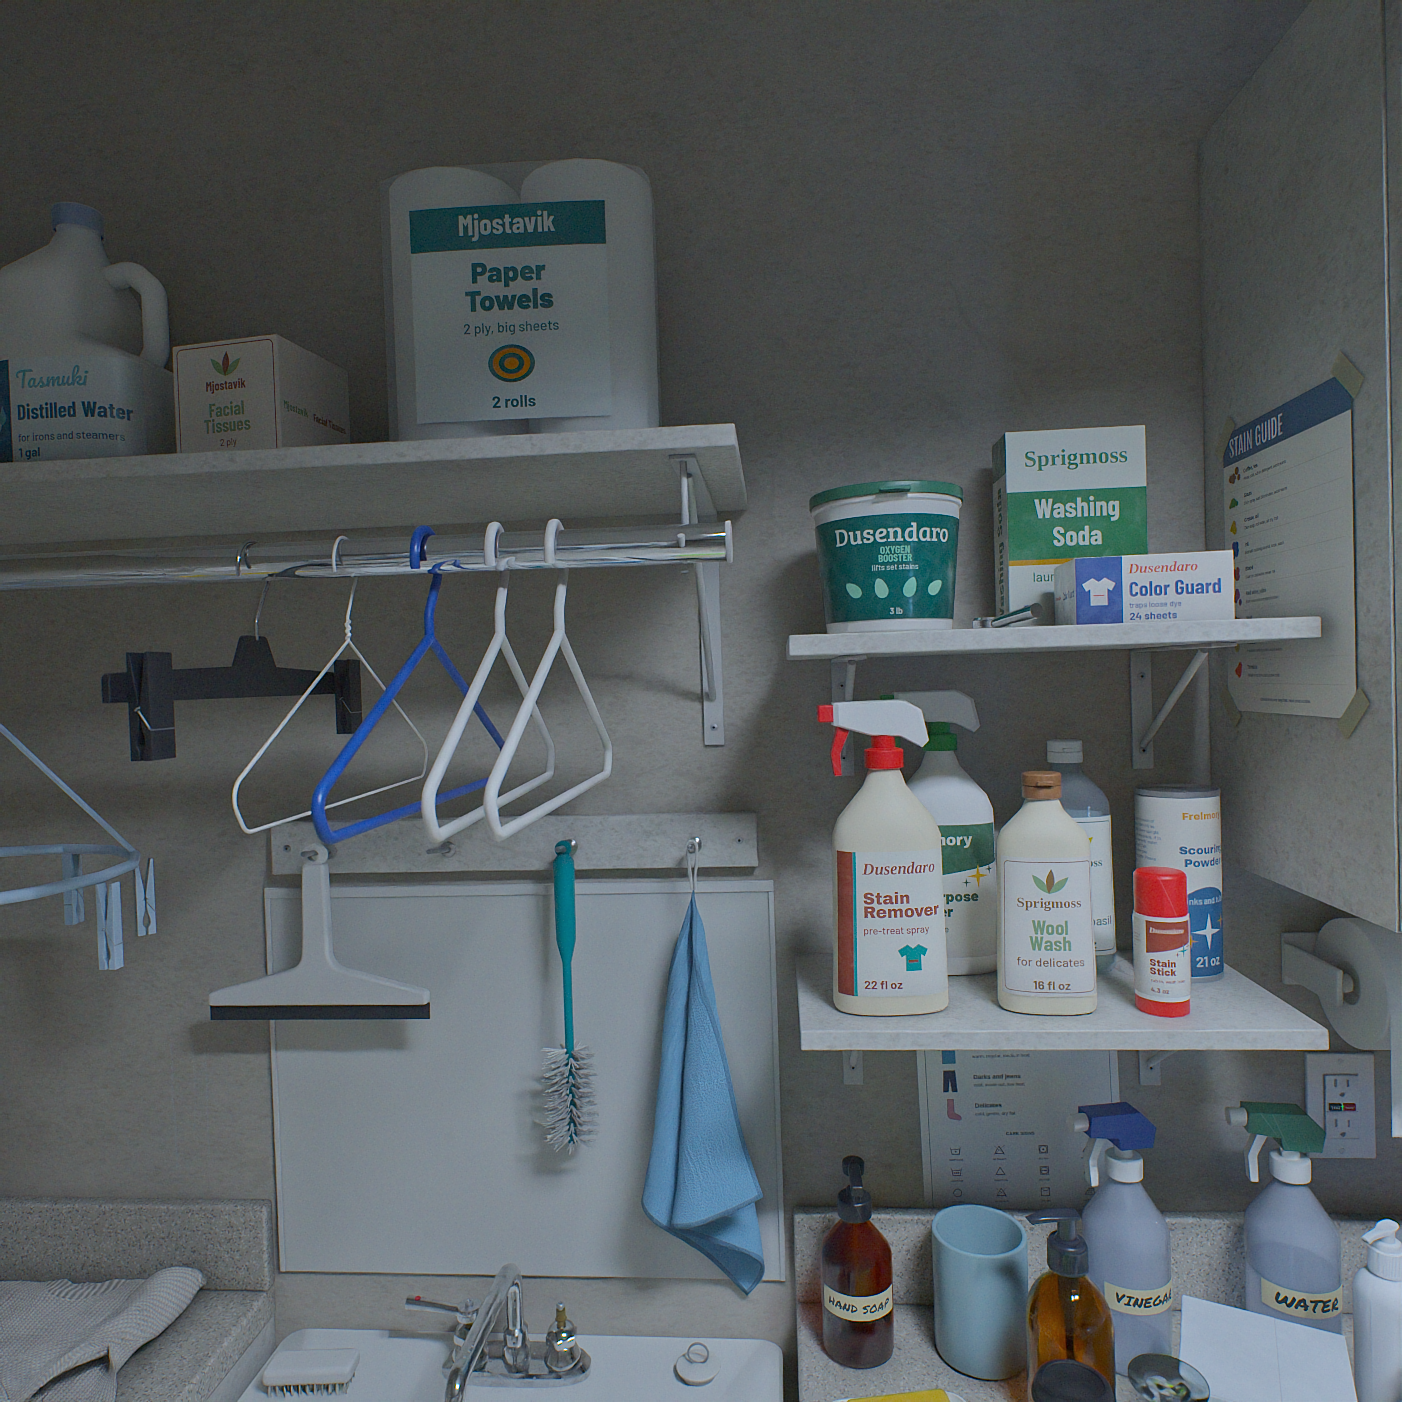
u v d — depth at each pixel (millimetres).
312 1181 1109
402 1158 1100
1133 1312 917
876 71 1034
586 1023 1078
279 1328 1123
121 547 1116
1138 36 1011
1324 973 938
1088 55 1016
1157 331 1017
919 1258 1038
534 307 872
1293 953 994
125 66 1102
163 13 1097
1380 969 881
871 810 854
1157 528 1021
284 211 1091
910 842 847
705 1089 971
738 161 1048
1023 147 1023
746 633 1059
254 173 1093
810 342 1046
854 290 1041
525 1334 1032
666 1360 1045
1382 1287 804
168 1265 1109
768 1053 1062
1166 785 987
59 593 1124
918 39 1029
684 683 1066
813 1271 1048
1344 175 754
